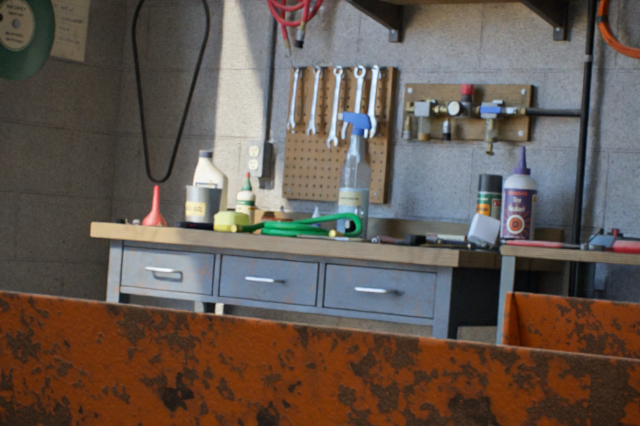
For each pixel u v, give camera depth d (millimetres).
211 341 406
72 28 5248
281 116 5041
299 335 390
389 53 4820
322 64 4959
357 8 4663
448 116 4669
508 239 4293
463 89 4592
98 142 5367
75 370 435
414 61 4768
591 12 4398
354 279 4271
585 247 3928
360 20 4888
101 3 5344
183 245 4615
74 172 5291
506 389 363
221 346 405
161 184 5313
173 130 5294
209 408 413
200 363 410
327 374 389
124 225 4688
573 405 355
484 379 365
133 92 5403
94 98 5342
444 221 4685
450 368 370
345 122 4694
